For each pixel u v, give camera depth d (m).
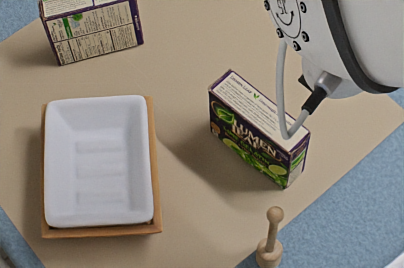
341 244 0.558
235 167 0.597
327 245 0.558
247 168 0.597
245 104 0.552
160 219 0.526
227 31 0.683
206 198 0.578
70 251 0.540
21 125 0.608
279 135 0.537
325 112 0.634
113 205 0.545
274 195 0.583
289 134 0.350
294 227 0.566
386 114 0.635
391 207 0.580
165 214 0.567
